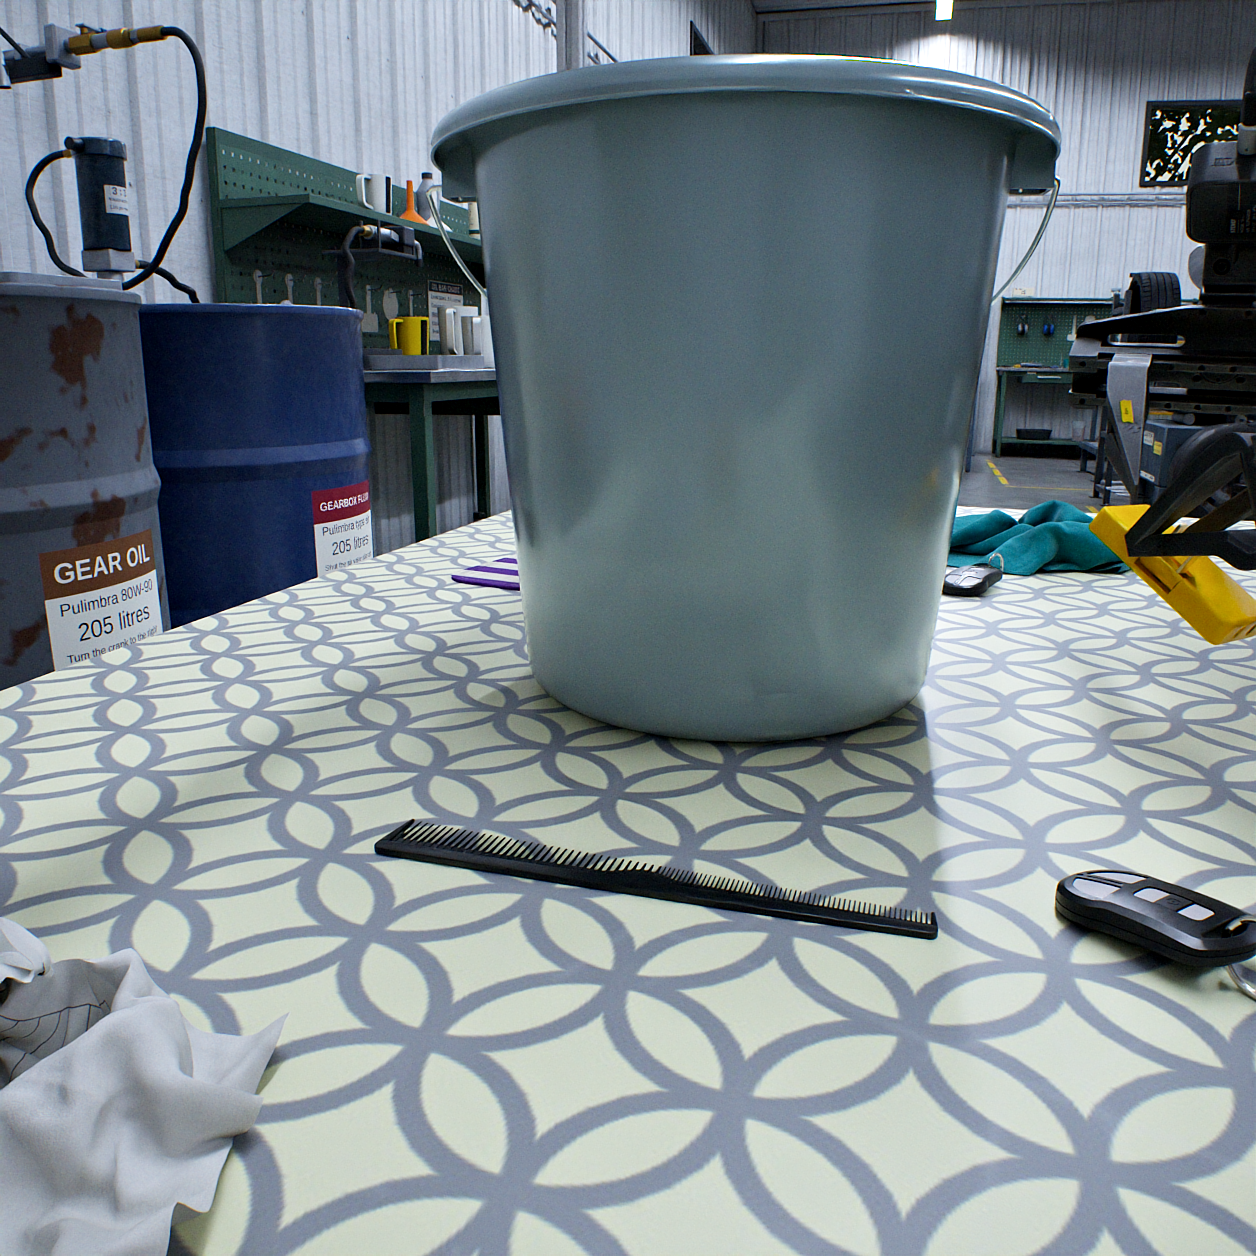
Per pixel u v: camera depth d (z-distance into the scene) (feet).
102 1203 0.649
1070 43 31.572
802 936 0.985
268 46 9.019
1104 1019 0.853
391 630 2.102
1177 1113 0.739
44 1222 0.617
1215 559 2.912
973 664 1.878
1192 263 1.925
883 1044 0.825
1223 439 1.256
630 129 1.208
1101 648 1.985
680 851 1.159
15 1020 0.737
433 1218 0.651
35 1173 0.654
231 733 1.517
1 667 4.321
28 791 1.302
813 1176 0.688
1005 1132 0.726
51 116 6.819
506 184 1.360
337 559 6.658
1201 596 1.396
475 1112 0.748
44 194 6.877
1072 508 2.875
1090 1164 0.693
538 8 14.973
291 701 1.662
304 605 2.315
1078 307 33.325
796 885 1.083
